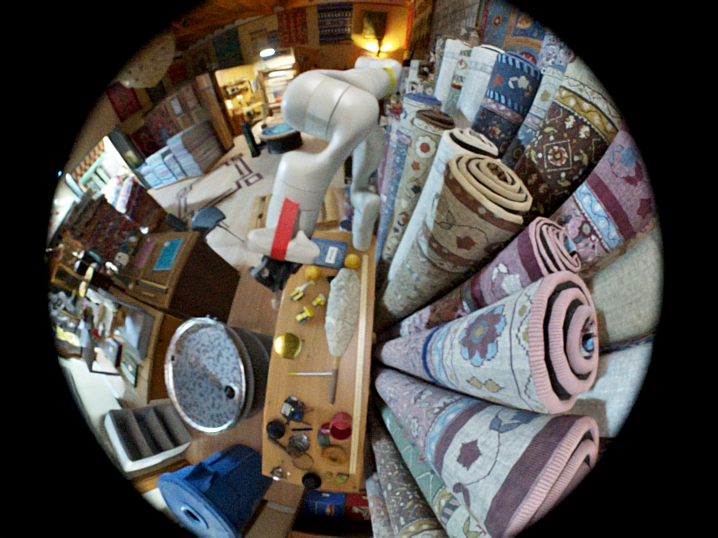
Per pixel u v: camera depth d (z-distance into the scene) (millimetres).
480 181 161
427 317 402
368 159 430
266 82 3571
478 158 189
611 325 63
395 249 746
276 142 2769
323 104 114
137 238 1000
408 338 368
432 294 407
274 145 2830
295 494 745
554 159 133
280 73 3361
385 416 511
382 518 181
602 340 75
